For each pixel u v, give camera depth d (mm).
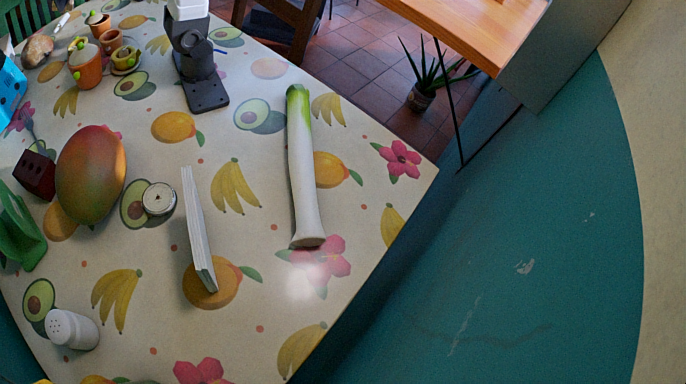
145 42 548
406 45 2226
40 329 236
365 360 333
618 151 150
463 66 2320
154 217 379
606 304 93
